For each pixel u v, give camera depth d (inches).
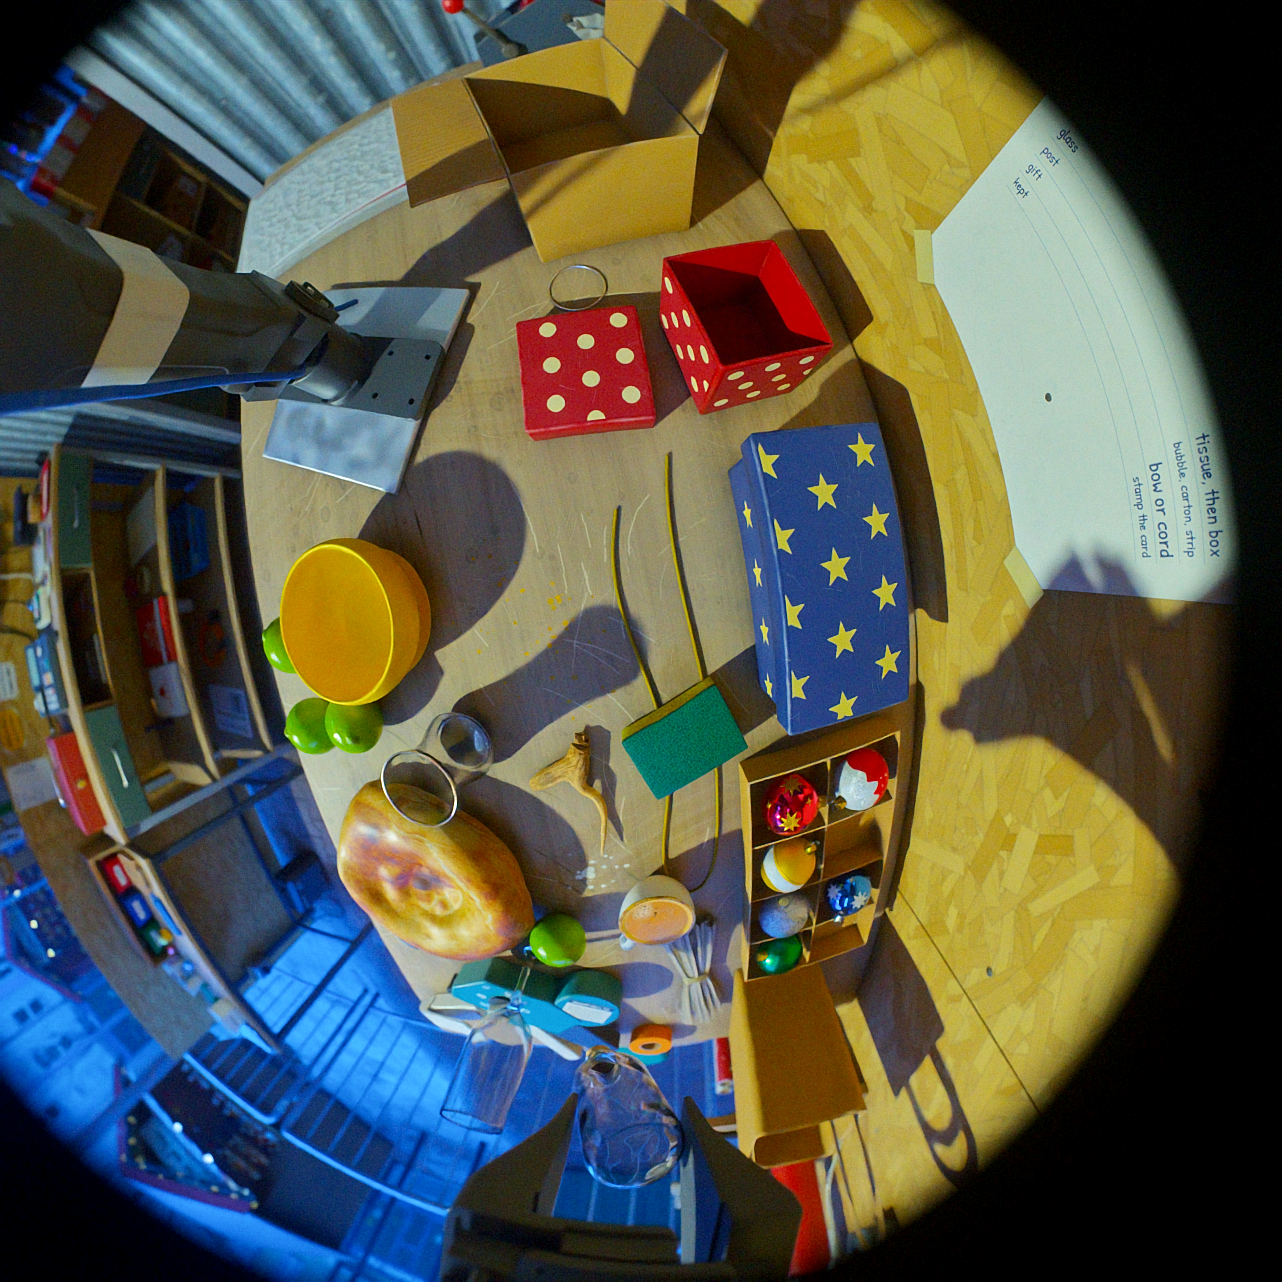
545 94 8.17
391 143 11.39
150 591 43.61
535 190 7.87
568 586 12.32
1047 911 2.67
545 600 12.51
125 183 21.81
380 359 12.22
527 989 12.99
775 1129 4.48
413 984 16.29
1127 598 1.99
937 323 5.33
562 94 8.22
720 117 8.50
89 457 28.60
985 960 4.02
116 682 41.94
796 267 9.36
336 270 13.16
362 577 13.56
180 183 33.30
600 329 10.39
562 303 11.42
